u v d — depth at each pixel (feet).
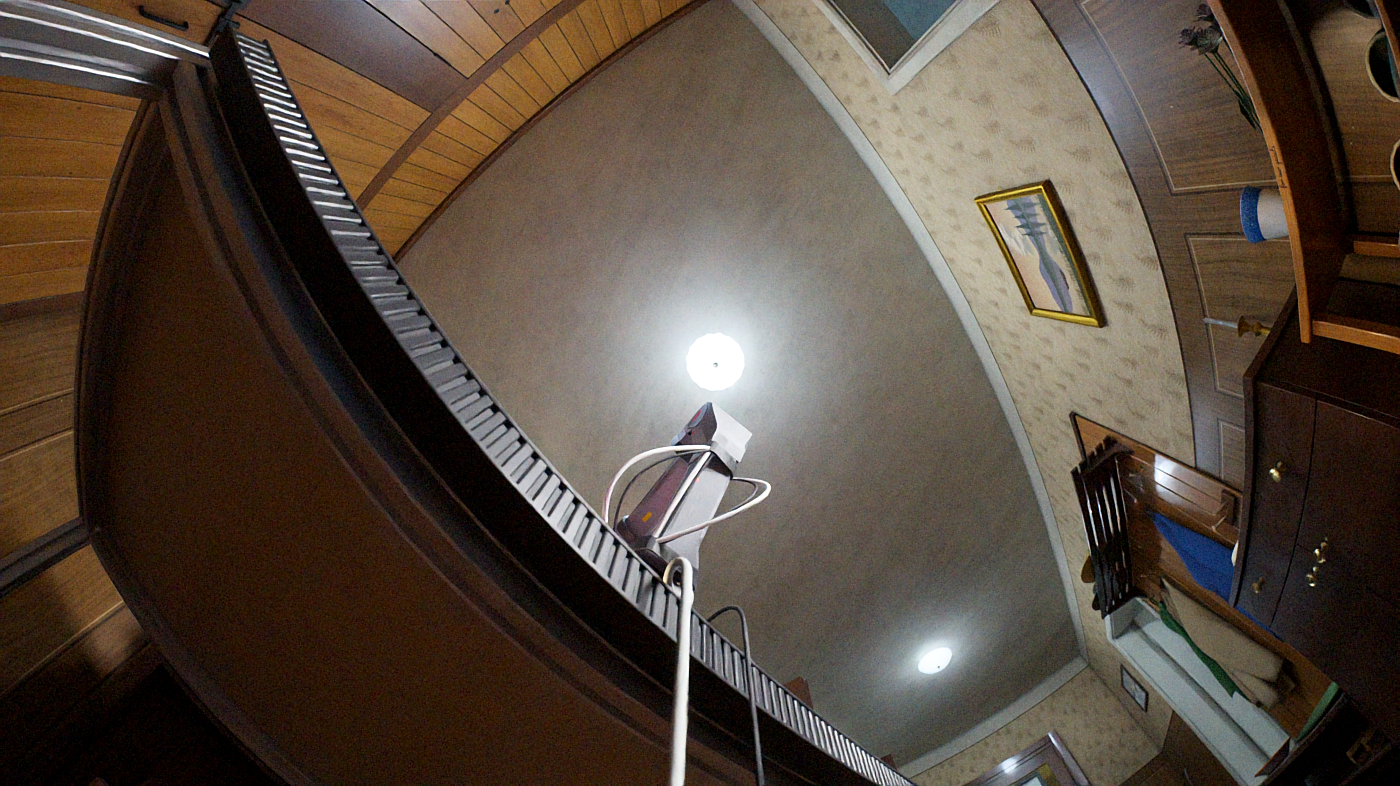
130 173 0.458
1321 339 0.853
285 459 0.758
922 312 7.248
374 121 3.815
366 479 0.627
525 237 7.037
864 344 7.399
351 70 2.930
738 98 6.468
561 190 6.853
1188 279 2.217
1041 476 7.340
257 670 1.016
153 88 0.382
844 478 7.988
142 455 0.794
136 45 0.269
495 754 0.989
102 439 0.769
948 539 8.340
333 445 0.599
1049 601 8.924
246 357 0.702
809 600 8.682
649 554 1.438
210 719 1.109
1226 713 3.087
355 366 0.655
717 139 6.644
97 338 0.592
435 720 0.960
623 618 0.739
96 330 0.576
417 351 0.676
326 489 0.771
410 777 1.102
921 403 7.634
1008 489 8.069
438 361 0.704
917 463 7.915
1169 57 1.343
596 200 6.895
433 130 4.868
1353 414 0.562
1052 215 3.466
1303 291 0.793
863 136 6.071
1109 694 7.678
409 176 5.339
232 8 1.362
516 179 6.800
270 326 0.579
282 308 0.546
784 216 6.927
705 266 7.138
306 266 0.593
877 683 9.429
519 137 6.573
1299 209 0.692
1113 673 7.236
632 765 0.968
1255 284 1.552
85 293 0.520
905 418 7.704
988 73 3.026
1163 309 2.660
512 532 0.699
